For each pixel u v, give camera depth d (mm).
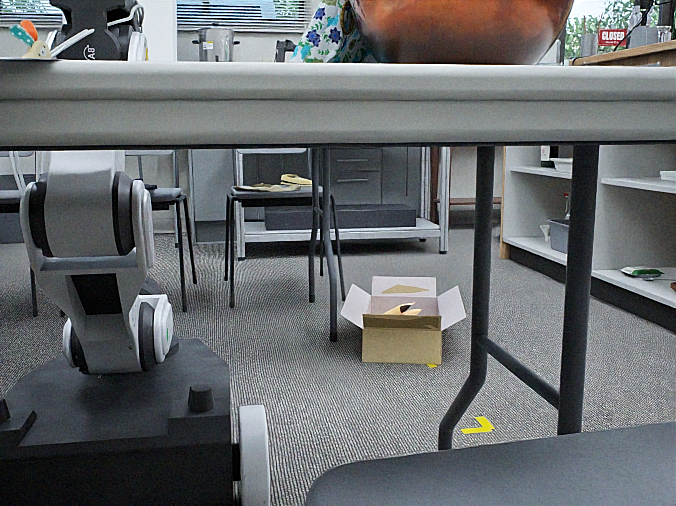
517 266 3485
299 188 2826
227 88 371
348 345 2232
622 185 2594
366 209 3840
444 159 3724
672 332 2354
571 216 691
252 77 372
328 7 819
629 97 415
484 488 485
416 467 516
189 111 373
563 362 719
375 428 1614
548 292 2933
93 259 1177
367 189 4278
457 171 4980
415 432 1592
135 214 1105
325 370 2003
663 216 2813
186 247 4096
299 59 809
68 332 1335
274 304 2757
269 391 1845
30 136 362
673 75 416
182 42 4492
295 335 2343
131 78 361
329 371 1994
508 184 3592
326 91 381
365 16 722
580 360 710
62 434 1158
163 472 1148
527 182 3609
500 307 2693
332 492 481
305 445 1529
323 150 2290
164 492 1155
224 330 2405
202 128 376
